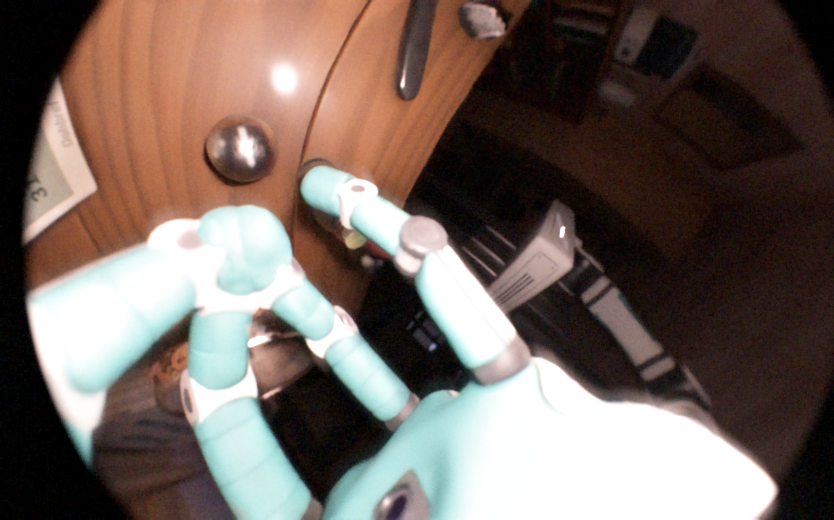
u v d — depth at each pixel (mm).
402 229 51
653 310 688
